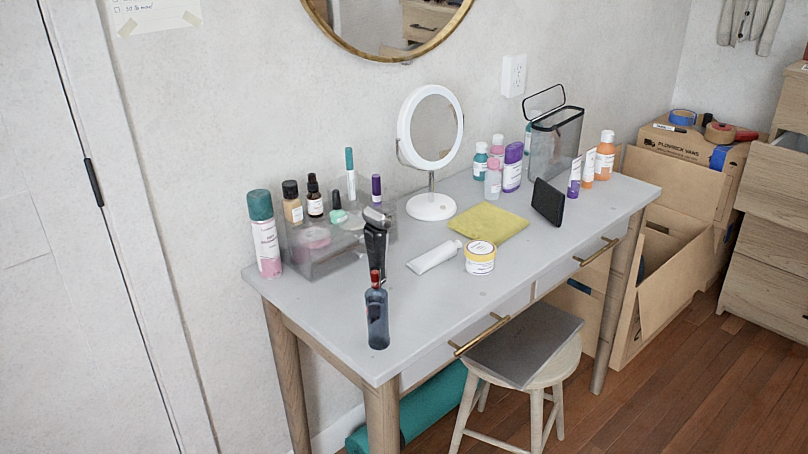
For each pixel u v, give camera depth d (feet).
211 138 3.718
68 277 3.411
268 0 3.643
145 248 3.614
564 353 4.795
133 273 3.618
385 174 4.914
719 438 5.817
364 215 3.752
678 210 7.388
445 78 4.991
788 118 6.009
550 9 5.646
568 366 4.666
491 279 4.014
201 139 3.674
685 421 6.013
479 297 3.844
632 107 7.588
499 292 3.887
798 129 5.977
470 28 4.980
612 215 4.737
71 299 3.471
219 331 4.314
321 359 5.201
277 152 4.100
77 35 2.939
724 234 7.511
